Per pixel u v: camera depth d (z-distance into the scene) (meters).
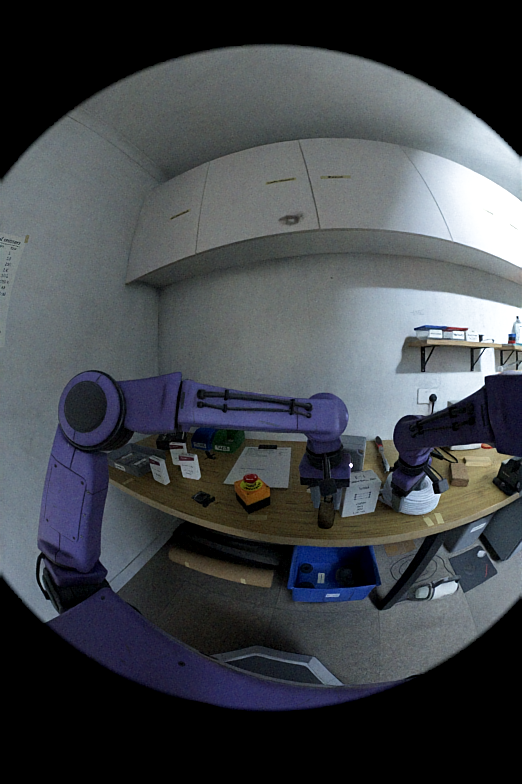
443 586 0.274
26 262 0.227
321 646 0.232
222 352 0.954
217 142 0.567
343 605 0.446
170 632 0.253
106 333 0.697
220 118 0.376
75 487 0.117
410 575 0.316
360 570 0.603
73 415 0.133
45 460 0.354
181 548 0.779
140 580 0.514
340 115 0.328
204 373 0.990
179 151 0.569
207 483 0.560
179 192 0.648
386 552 0.711
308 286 0.824
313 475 0.322
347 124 0.387
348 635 0.262
